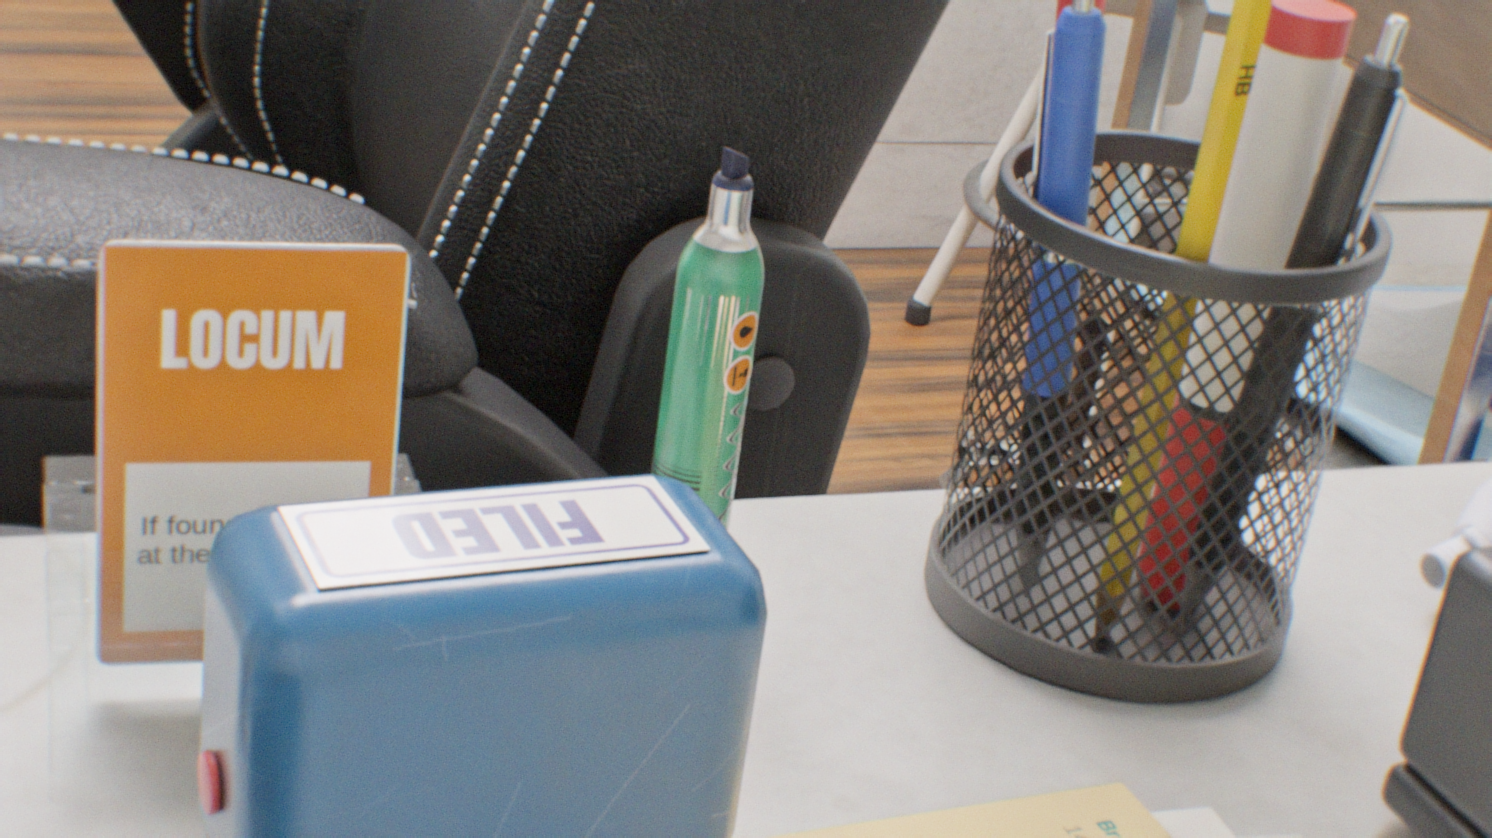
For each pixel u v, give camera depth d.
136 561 0.433
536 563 0.319
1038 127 0.470
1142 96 1.908
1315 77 0.468
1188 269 0.449
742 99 0.636
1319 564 0.561
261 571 0.310
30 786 0.416
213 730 0.325
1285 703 0.500
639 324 0.621
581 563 0.321
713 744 0.335
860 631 0.503
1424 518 0.592
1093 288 0.460
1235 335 0.456
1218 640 0.491
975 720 0.478
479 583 0.314
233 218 0.532
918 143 2.723
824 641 0.498
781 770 0.452
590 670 0.320
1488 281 1.502
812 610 0.509
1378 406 1.791
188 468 0.428
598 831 0.334
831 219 0.681
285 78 1.009
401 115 0.917
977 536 0.544
